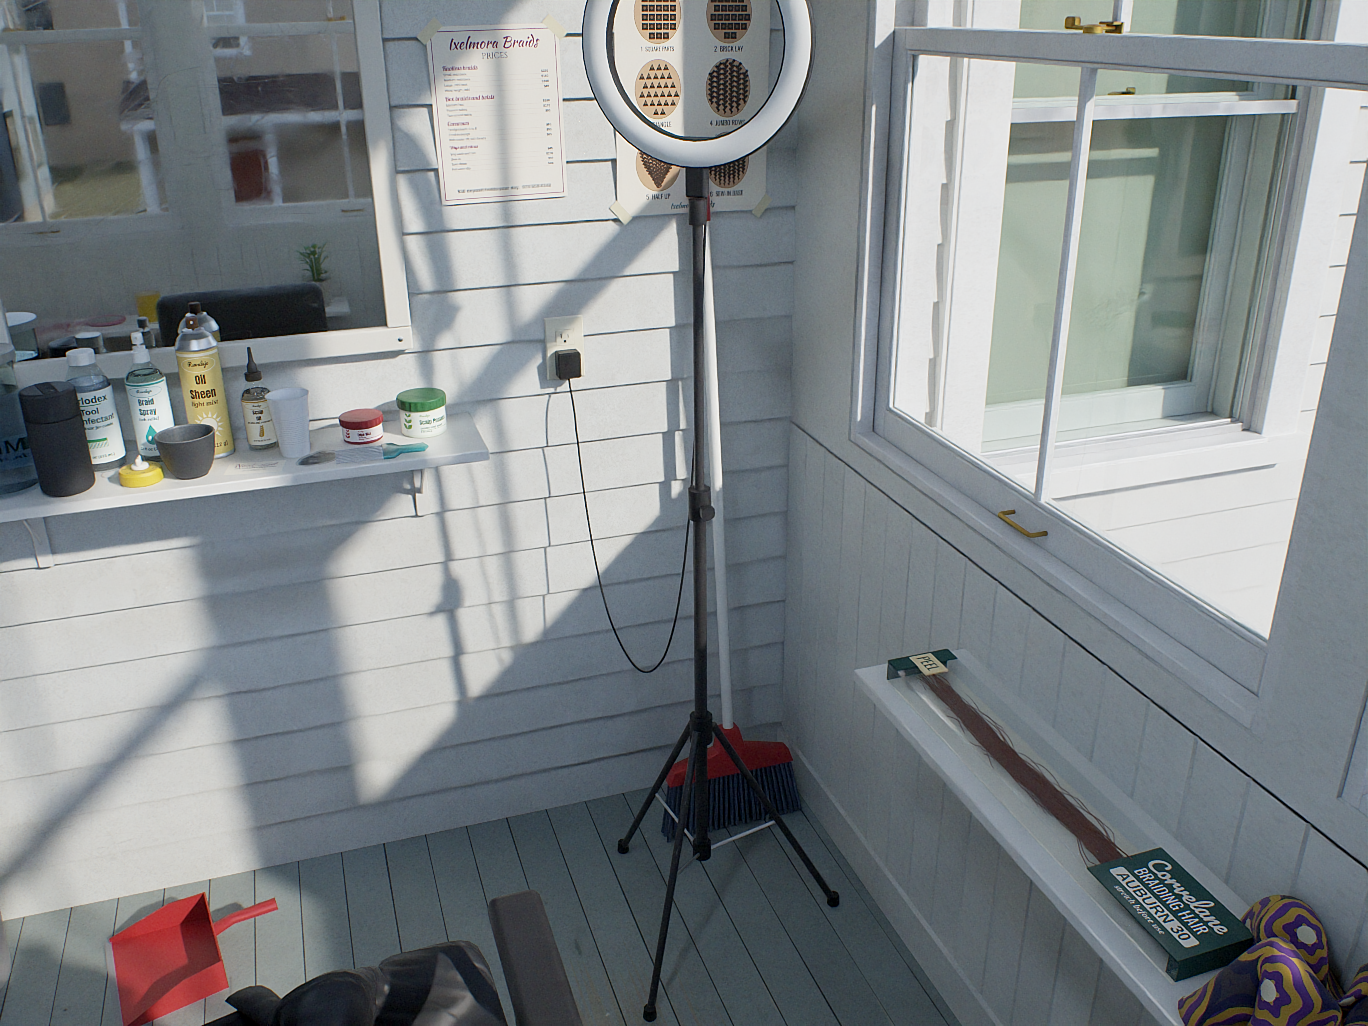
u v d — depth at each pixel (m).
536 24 1.906
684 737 2.069
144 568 2.045
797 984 2.047
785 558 2.469
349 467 1.873
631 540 2.335
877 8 1.800
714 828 2.432
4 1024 1.972
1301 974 1.041
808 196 2.117
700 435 1.806
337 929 2.181
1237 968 1.088
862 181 1.921
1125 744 1.452
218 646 2.145
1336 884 1.154
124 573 2.036
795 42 1.528
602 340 2.158
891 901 2.164
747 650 2.527
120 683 2.107
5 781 2.111
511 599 2.290
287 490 2.075
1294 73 1.121
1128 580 1.472
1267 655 1.263
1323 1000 1.036
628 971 2.080
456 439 1.984
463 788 2.430
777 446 2.355
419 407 1.964
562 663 2.386
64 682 2.076
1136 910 1.231
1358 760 1.119
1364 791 1.121
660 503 2.321
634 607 2.390
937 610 1.866
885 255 1.957
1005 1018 1.833
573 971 2.081
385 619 2.221
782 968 2.082
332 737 2.286
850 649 2.209
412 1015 1.331
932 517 1.848
